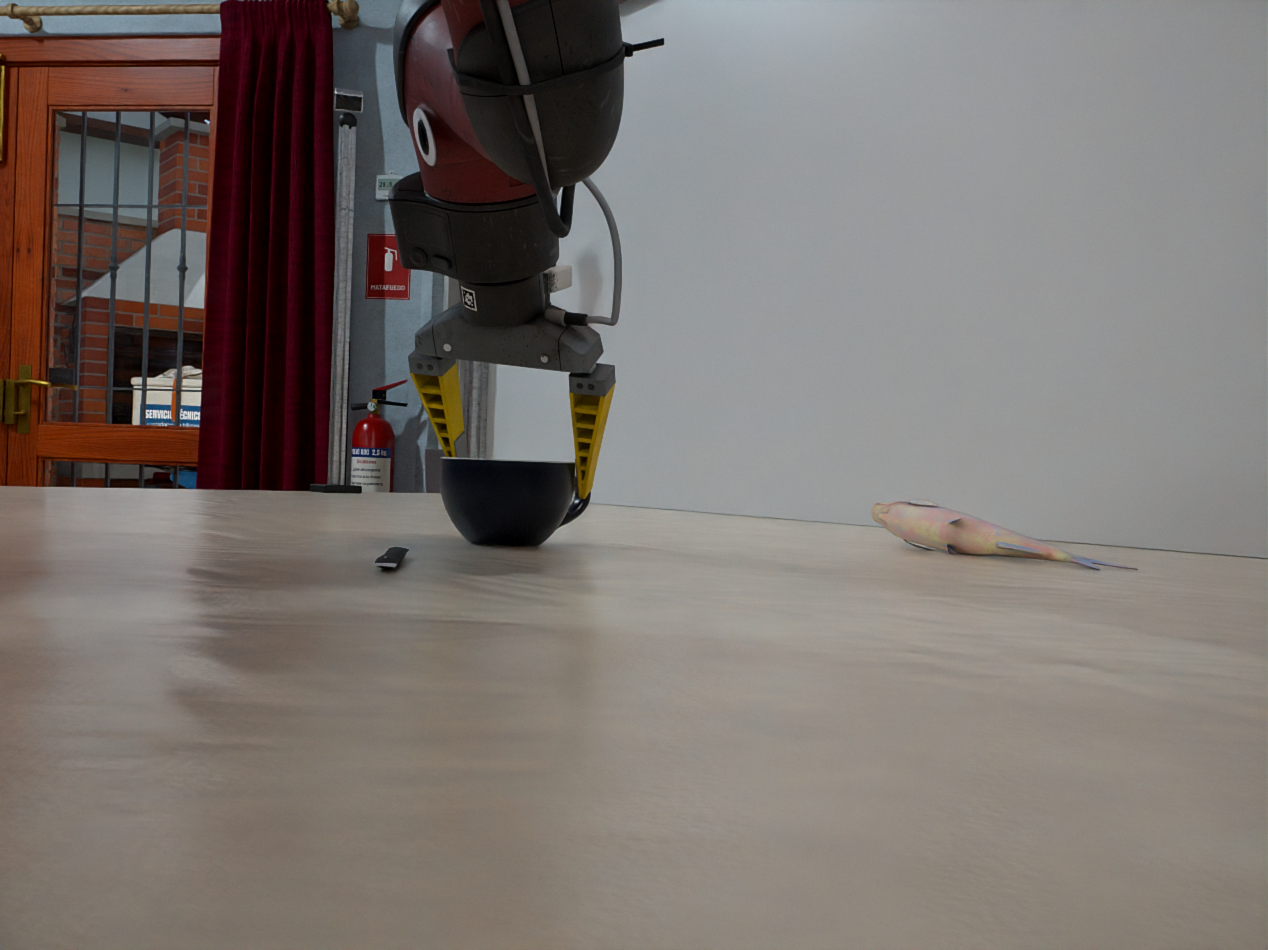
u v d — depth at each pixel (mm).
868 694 315
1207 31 1036
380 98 3603
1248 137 1006
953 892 167
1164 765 248
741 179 1507
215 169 3554
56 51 3716
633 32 1694
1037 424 1161
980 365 1215
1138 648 422
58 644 347
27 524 853
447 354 800
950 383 1245
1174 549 1050
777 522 1342
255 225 3506
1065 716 295
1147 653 411
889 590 601
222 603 453
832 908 159
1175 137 1057
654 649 379
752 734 262
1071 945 150
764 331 1468
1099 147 1115
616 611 473
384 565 594
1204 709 311
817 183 1402
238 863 168
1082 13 1132
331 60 3511
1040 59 1167
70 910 149
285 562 632
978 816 205
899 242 1303
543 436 1857
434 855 175
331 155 3504
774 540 994
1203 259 1034
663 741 253
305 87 3506
